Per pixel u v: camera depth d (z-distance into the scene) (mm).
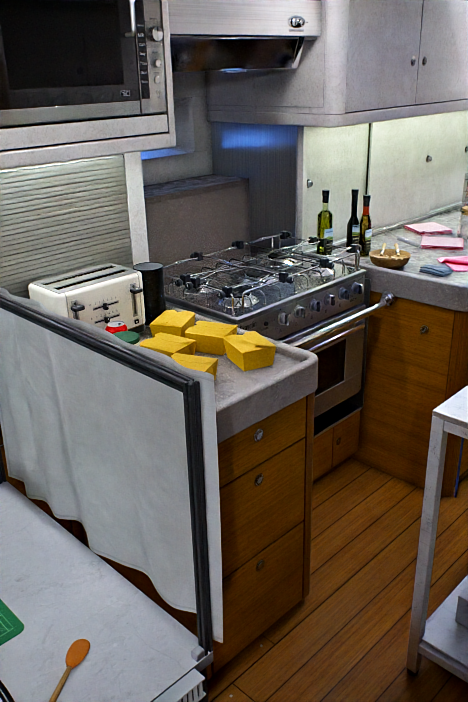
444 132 3626
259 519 1923
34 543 1557
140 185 2270
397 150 3304
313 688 1997
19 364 1569
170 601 1360
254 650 2132
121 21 1844
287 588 2141
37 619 1341
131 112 1943
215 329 2031
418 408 2788
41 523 1625
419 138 3420
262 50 2359
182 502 1245
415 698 1956
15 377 1594
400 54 2789
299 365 1862
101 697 1170
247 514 1873
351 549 2561
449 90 3143
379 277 2713
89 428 1392
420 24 2835
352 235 3016
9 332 1550
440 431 1684
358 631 2192
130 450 1317
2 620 1338
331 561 2503
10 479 2005
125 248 2306
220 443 1704
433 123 3480
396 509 2781
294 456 1968
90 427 1390
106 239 2240
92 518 1483
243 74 2860
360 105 2685
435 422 1686
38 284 2011
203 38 2146
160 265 2250
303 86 2662
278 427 1870
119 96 1901
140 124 1976
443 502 2816
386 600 2314
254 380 1850
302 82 2659
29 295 2088
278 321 2362
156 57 1955
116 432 1341
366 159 3175
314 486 2948
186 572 1312
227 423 1680
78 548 1536
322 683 2012
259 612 2057
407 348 2738
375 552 2542
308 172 2893
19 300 1448
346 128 3003
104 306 2022
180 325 2080
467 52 3170
